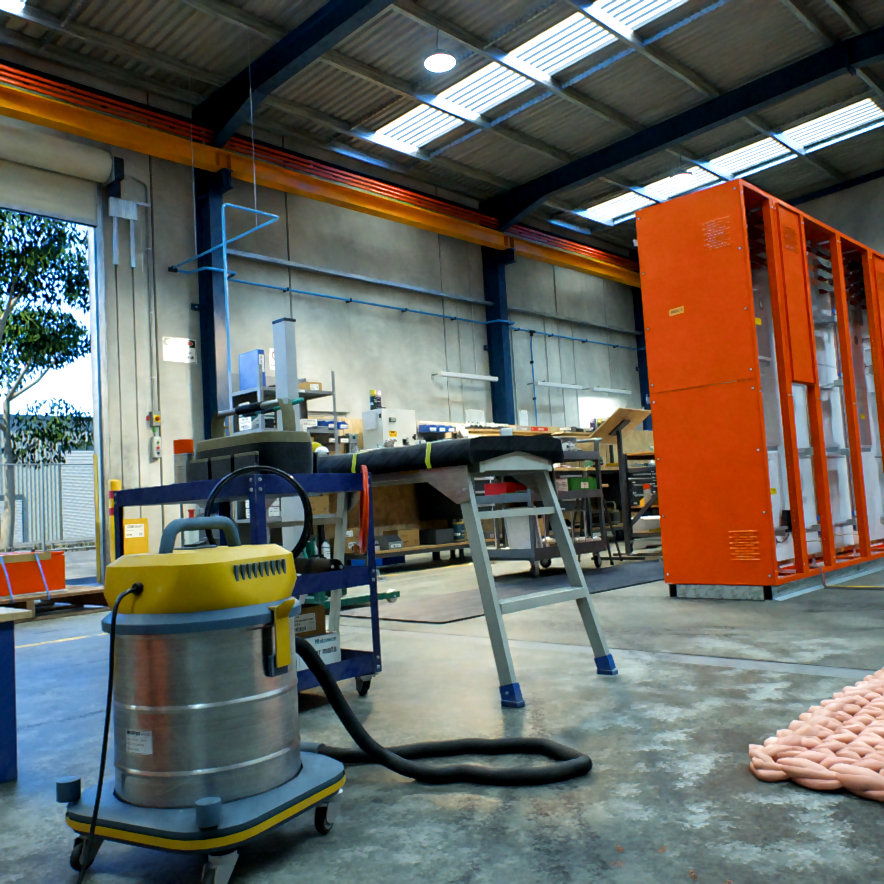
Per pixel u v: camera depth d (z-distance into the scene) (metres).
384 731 2.158
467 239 12.332
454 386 12.449
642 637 3.330
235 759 1.342
